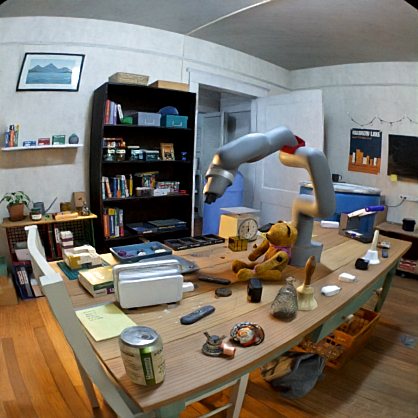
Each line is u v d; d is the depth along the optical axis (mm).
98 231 2133
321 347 1308
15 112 1681
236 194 3230
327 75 2977
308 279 659
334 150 3175
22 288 1730
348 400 872
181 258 982
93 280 707
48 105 1836
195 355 478
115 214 2162
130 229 2348
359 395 890
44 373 1005
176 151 2559
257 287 700
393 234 2650
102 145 1895
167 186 2491
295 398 959
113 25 1895
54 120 1908
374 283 843
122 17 1815
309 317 614
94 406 845
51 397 841
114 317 590
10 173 1792
